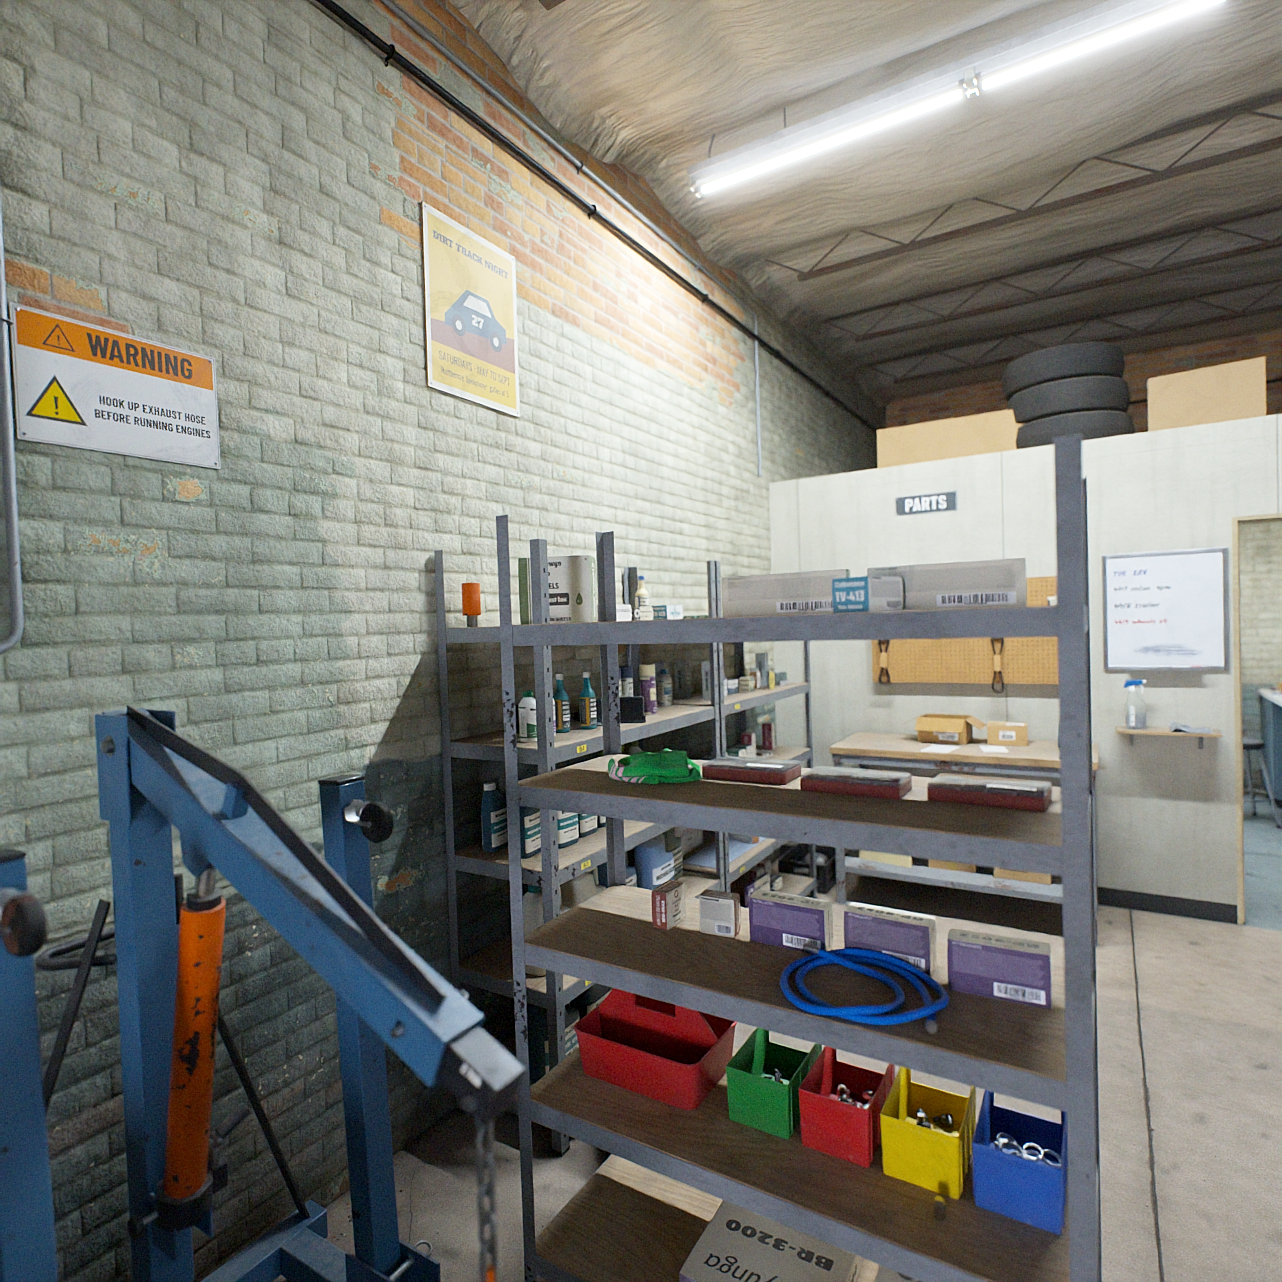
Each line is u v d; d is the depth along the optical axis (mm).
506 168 2859
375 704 2305
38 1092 1126
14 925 1041
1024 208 4149
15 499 1529
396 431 2387
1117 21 2619
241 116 1970
